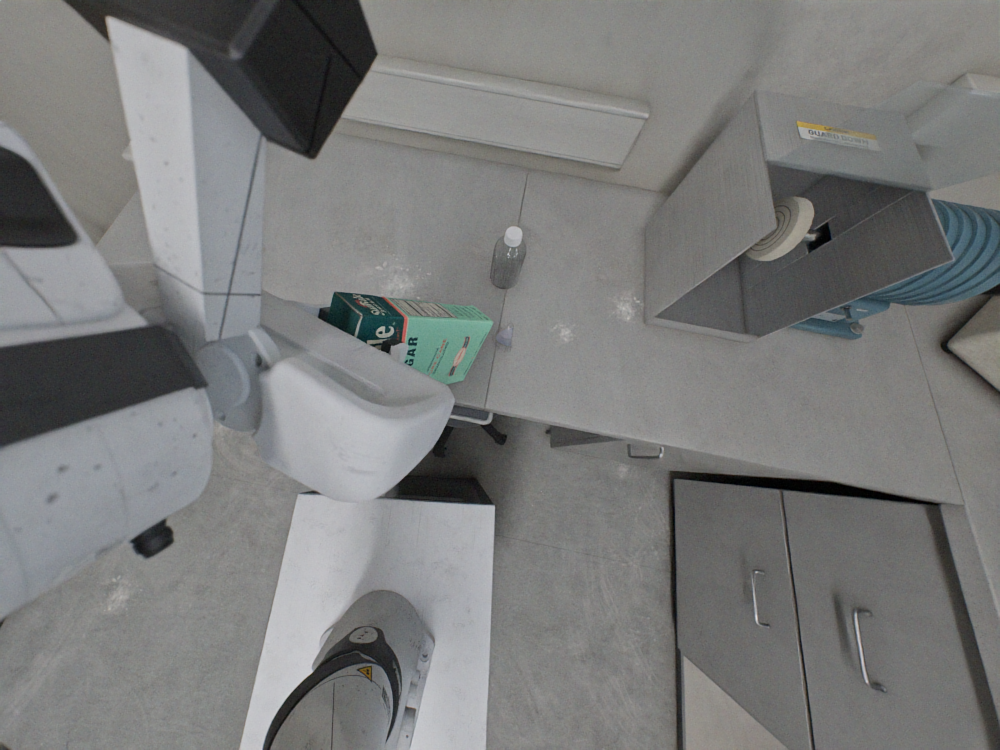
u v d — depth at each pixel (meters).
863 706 0.610
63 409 0.069
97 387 0.075
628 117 0.562
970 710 0.492
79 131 0.908
